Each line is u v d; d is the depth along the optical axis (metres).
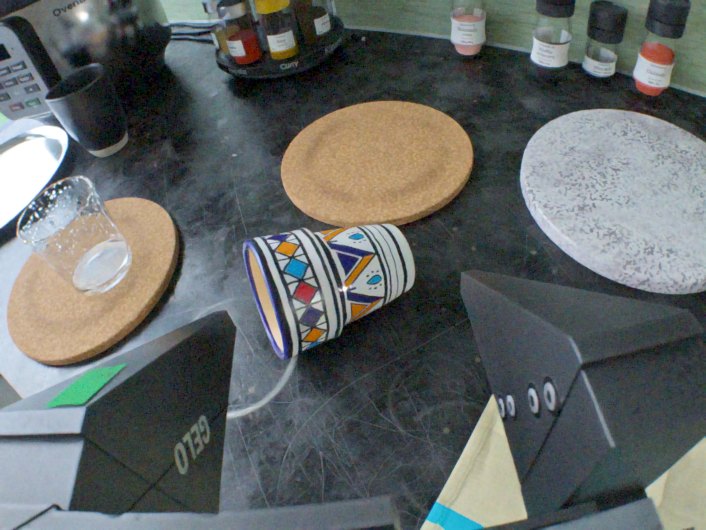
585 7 0.465
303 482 0.264
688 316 0.069
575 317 0.081
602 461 0.063
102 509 0.070
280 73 0.572
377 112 0.479
